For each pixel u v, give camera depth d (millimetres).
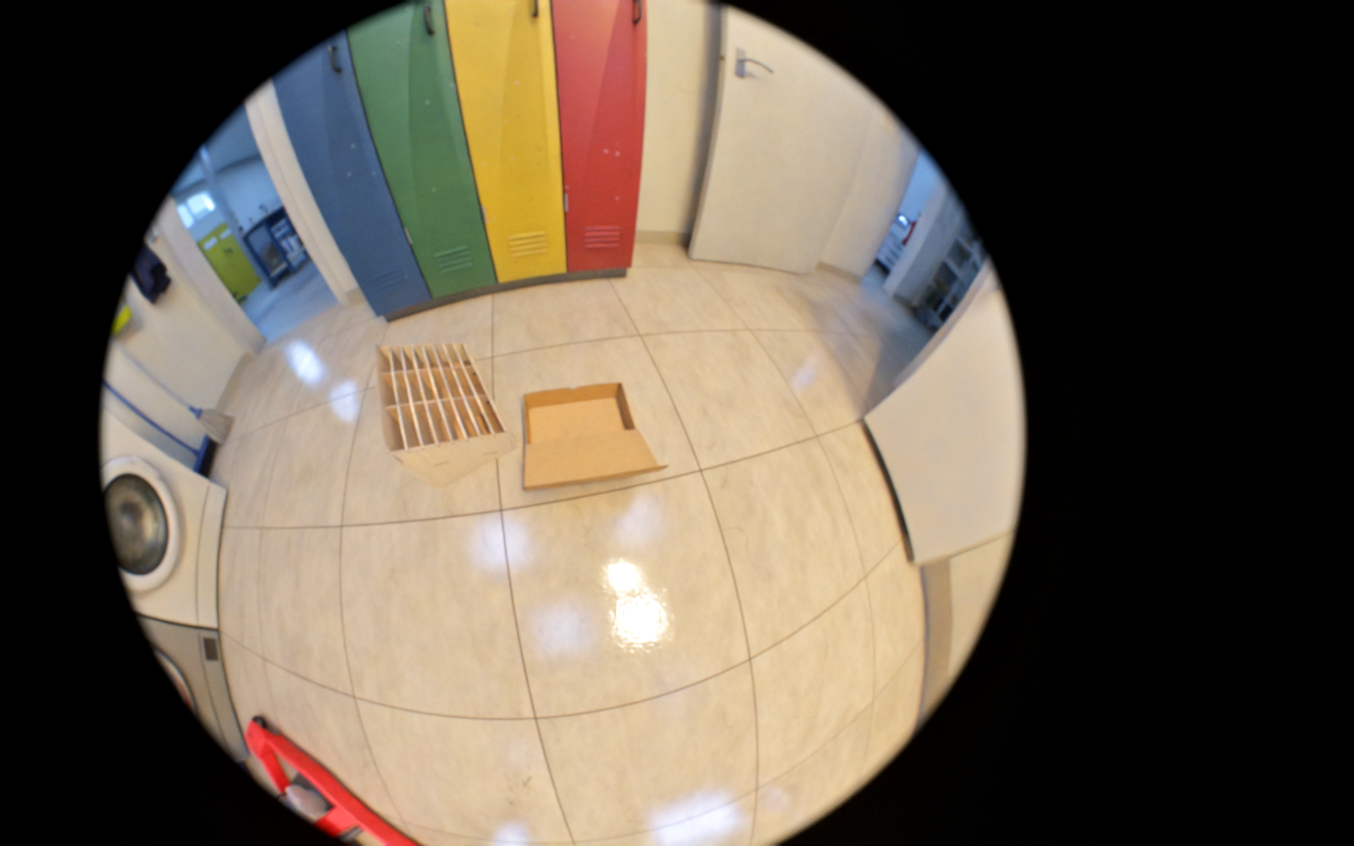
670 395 669
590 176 565
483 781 242
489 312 875
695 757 252
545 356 752
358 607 438
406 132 334
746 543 480
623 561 489
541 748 299
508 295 921
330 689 316
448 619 441
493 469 596
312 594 439
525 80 278
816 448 569
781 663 332
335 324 990
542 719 336
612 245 787
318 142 233
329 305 1122
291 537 509
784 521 490
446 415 536
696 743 273
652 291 903
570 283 940
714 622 410
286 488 584
